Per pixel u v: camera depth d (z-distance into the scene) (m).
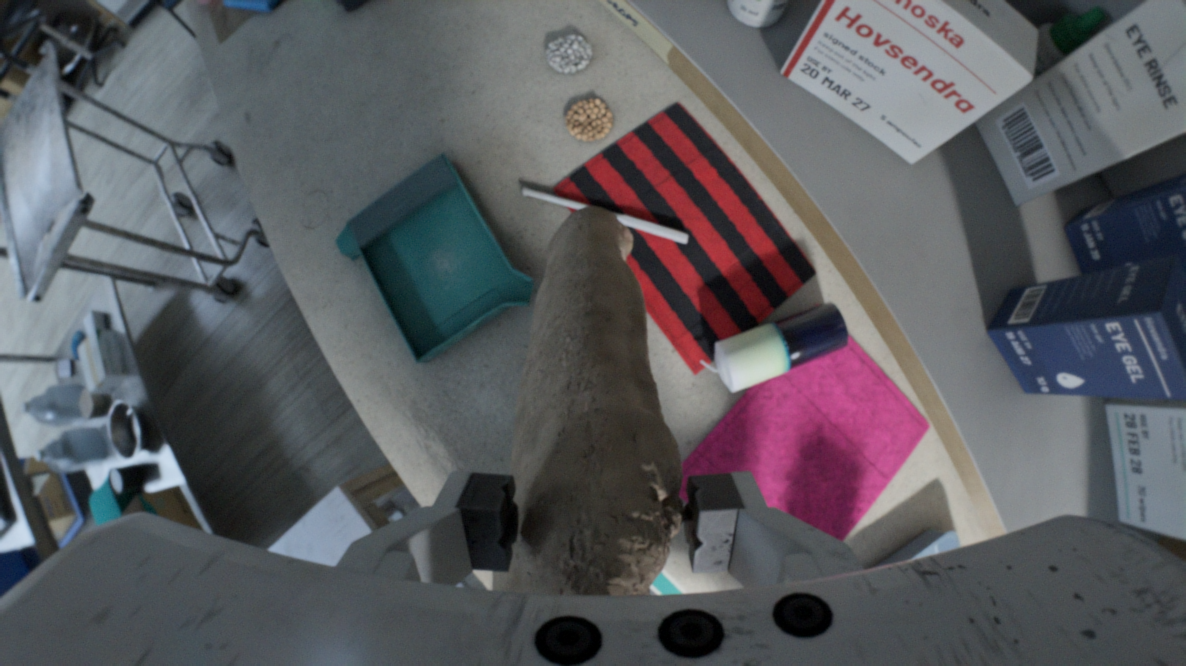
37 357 1.143
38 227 0.599
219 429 1.457
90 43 1.646
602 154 0.568
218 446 1.452
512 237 0.563
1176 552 0.146
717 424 0.540
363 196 0.572
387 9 0.599
